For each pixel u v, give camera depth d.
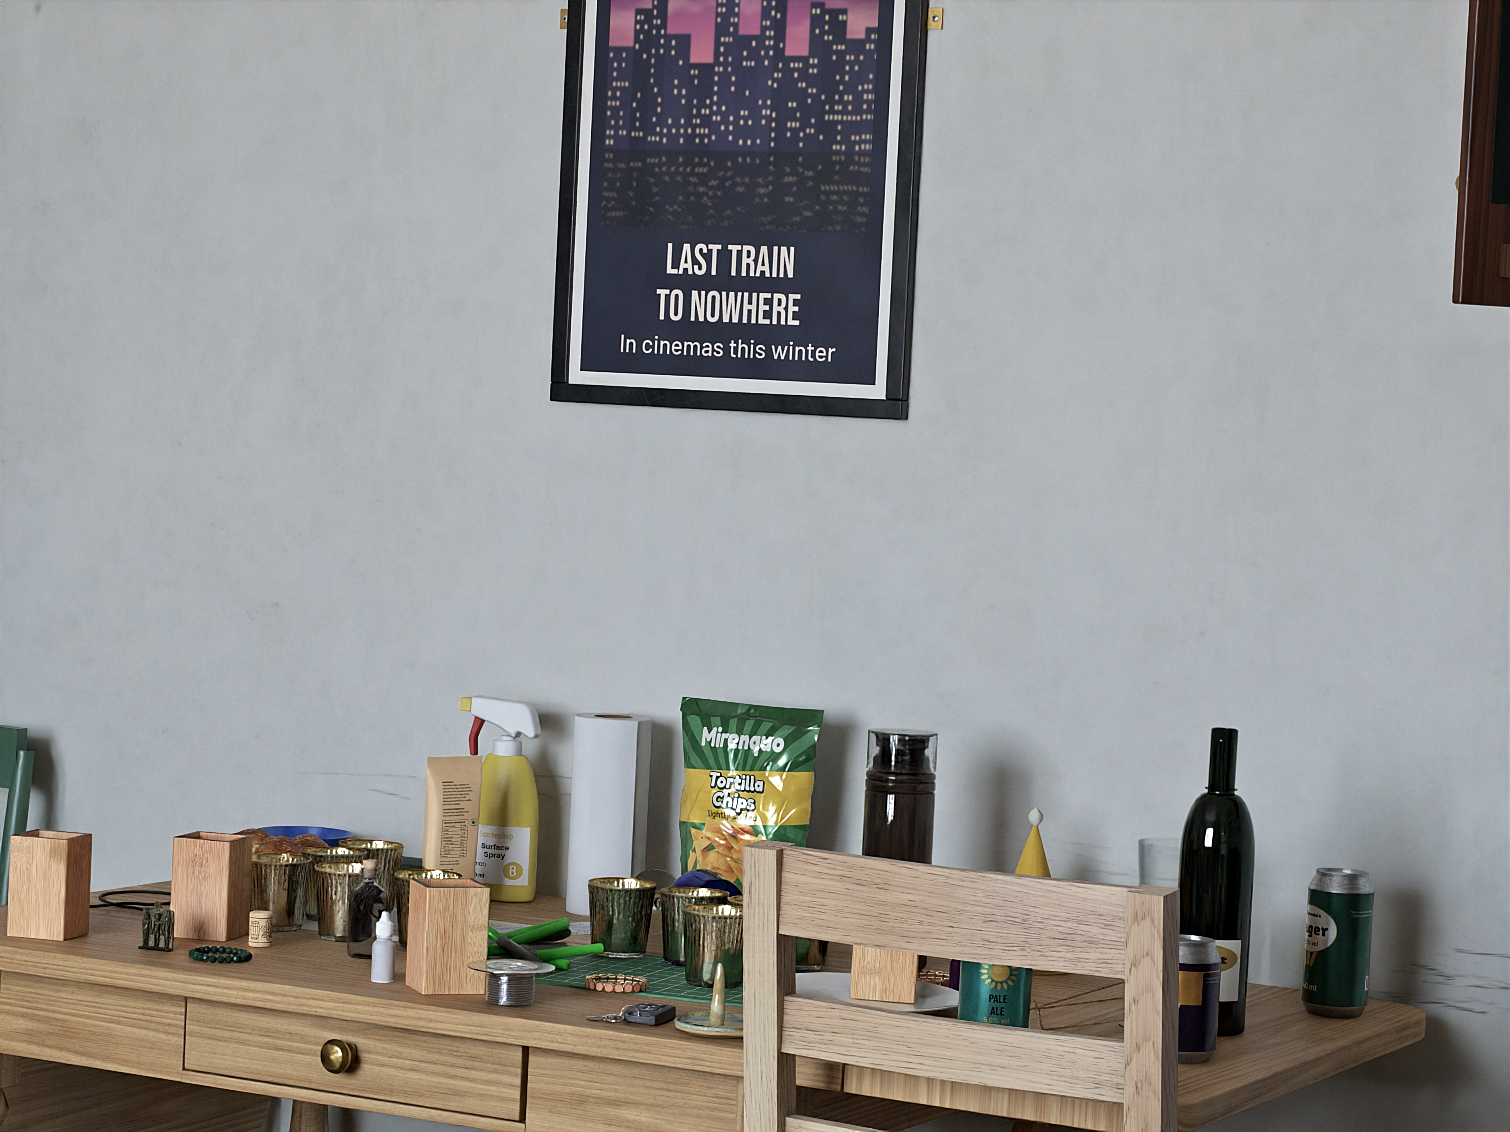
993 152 4.287
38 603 4.929
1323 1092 4.129
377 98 4.670
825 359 4.377
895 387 4.330
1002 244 4.284
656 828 4.509
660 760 4.504
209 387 4.796
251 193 4.760
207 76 4.787
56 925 4.023
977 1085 3.458
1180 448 4.190
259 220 4.755
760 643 4.438
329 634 4.719
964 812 4.321
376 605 4.686
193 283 4.804
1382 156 4.075
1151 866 4.216
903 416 4.332
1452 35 4.037
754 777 4.310
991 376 4.294
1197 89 4.172
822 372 4.379
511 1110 3.758
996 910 3.284
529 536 4.582
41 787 4.933
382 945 3.851
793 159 4.391
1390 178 4.072
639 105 4.484
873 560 4.368
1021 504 4.280
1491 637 4.031
